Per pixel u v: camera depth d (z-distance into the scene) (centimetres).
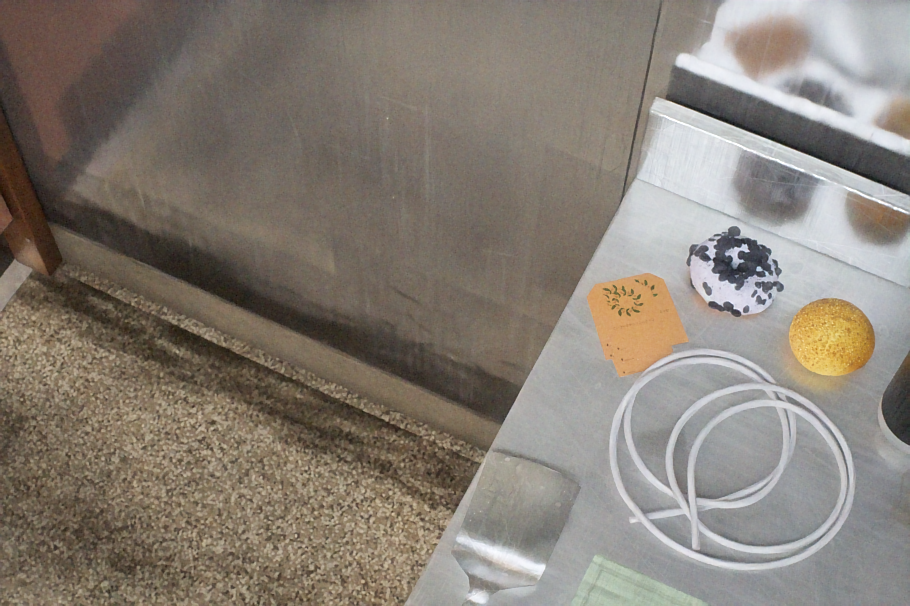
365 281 174.4
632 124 125.0
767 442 111.1
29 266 214.4
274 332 199.5
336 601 186.8
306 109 148.5
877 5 99.9
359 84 140.1
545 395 113.3
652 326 116.5
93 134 176.7
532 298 158.5
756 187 117.6
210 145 164.7
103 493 195.0
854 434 111.4
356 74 138.9
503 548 106.0
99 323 209.7
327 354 197.0
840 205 114.2
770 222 120.5
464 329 172.4
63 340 208.1
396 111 140.9
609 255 120.5
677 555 106.0
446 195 149.4
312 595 187.3
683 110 116.2
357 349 191.8
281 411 201.9
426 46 129.9
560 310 157.7
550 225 144.7
